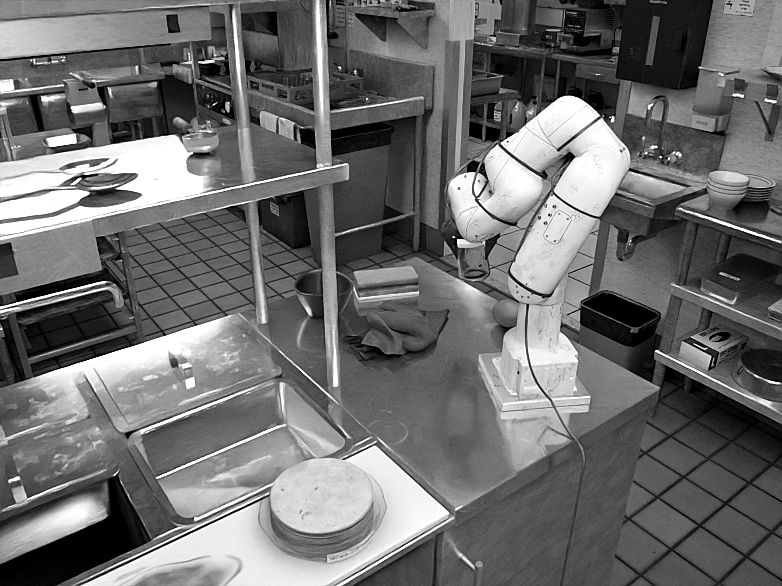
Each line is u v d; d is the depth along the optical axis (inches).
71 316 132.25
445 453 44.24
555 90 217.54
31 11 29.56
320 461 40.47
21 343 108.23
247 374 51.61
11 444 44.36
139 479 41.96
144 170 41.80
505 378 49.87
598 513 53.76
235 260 155.74
